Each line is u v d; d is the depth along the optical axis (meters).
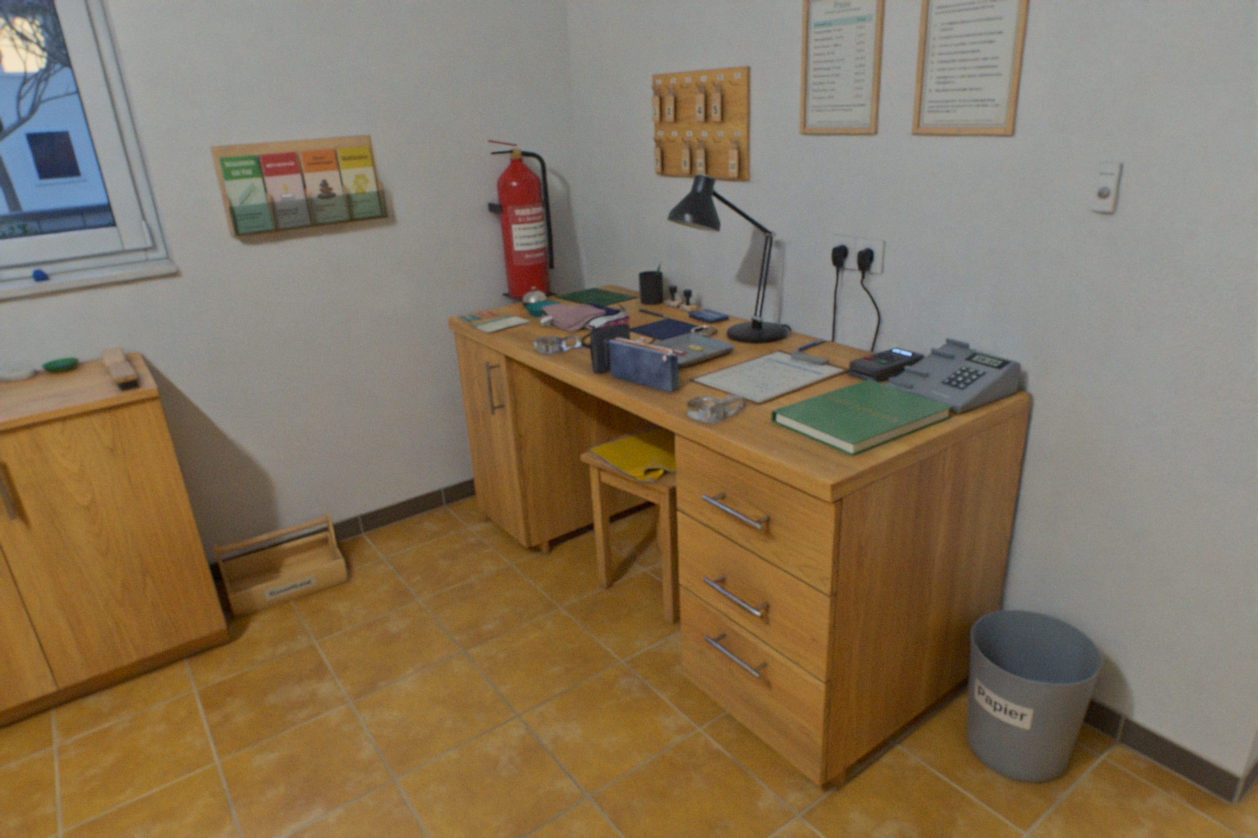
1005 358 1.750
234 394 2.430
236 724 1.949
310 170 2.360
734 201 2.310
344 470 2.710
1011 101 1.581
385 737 1.887
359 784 1.757
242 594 2.354
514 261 2.738
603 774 1.752
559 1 2.703
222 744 1.888
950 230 1.778
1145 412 1.540
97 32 2.086
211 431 2.420
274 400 2.507
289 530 2.476
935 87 1.713
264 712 1.985
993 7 1.569
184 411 2.359
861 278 1.976
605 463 2.204
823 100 1.959
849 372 1.856
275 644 2.241
